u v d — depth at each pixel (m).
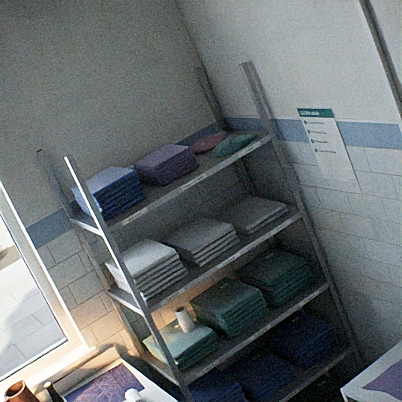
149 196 2.892
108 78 3.101
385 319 3.050
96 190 2.799
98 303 3.186
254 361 3.395
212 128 3.345
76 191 2.932
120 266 2.777
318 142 2.815
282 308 3.177
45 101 2.990
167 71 3.218
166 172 2.931
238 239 3.065
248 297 3.116
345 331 3.306
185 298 3.374
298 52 2.635
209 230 3.088
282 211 3.143
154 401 2.803
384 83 2.285
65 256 3.098
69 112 3.041
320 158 2.859
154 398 2.823
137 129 3.185
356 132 2.587
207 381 3.236
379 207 2.695
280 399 3.185
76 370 3.153
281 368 3.251
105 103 3.108
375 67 2.323
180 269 2.960
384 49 2.242
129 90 3.149
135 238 3.233
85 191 2.686
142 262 2.942
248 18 2.789
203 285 3.408
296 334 3.377
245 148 2.968
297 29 2.568
